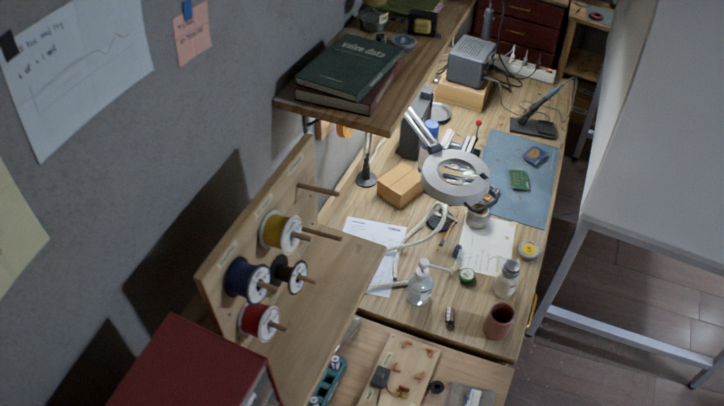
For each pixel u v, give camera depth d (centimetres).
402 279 130.9
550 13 265.5
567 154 292.7
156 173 70.9
